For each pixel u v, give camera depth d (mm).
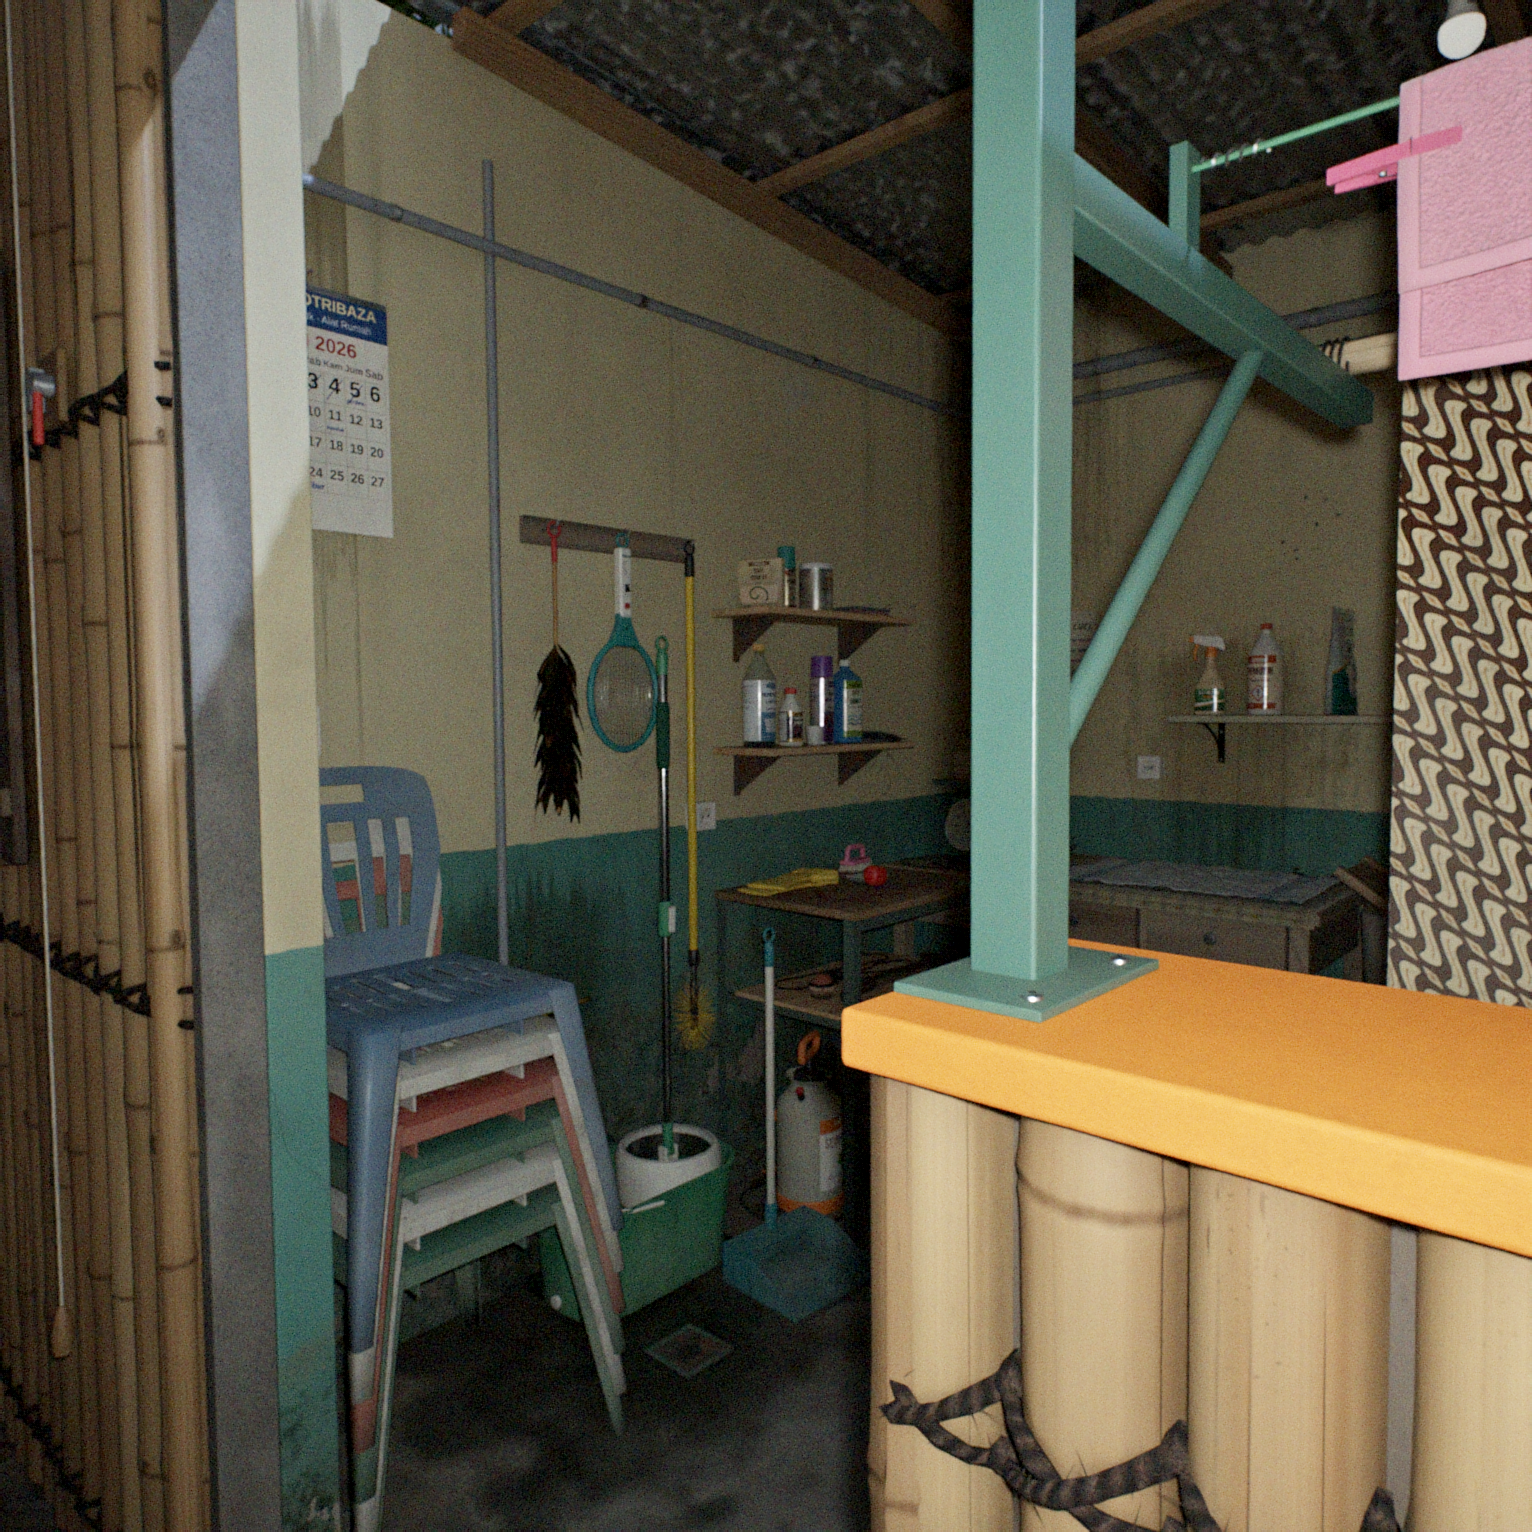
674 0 2154
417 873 2096
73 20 1310
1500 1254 373
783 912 2999
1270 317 822
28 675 1576
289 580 1331
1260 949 2551
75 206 1325
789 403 2953
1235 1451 435
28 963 1649
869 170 2746
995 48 560
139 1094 1318
